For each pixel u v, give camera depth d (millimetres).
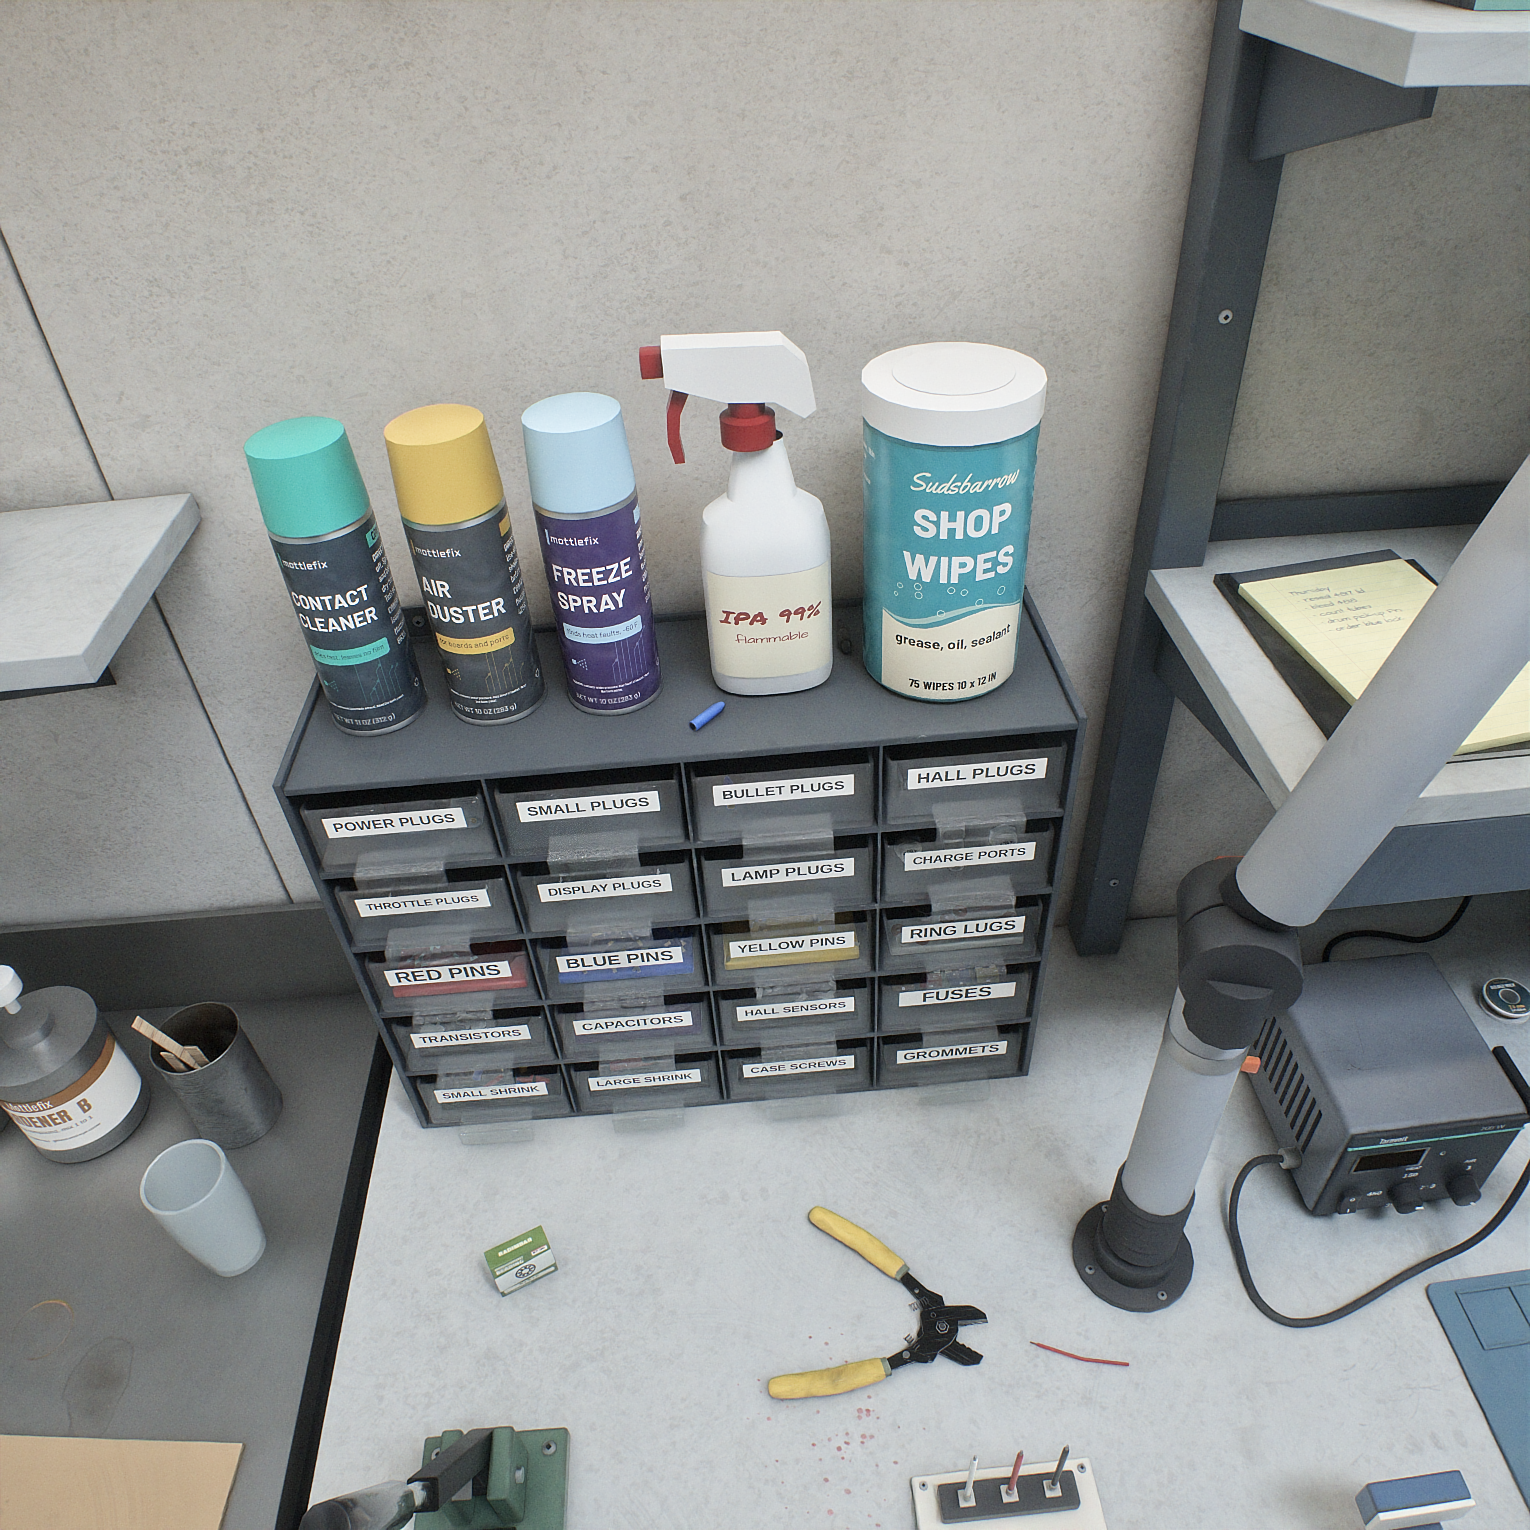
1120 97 655
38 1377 823
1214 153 645
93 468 756
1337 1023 868
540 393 748
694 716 763
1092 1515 717
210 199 656
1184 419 742
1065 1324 823
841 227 694
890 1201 906
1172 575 808
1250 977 600
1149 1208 772
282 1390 812
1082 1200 897
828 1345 822
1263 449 808
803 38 626
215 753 917
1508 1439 736
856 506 817
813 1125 963
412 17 605
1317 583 767
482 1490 710
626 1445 776
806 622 740
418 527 677
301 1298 866
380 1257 890
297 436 659
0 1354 837
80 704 877
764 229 691
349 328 711
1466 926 1086
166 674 865
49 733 892
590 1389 806
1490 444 816
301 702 891
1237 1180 876
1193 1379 787
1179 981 615
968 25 627
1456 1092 814
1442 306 747
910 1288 846
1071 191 688
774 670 759
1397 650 495
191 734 903
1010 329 741
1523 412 800
